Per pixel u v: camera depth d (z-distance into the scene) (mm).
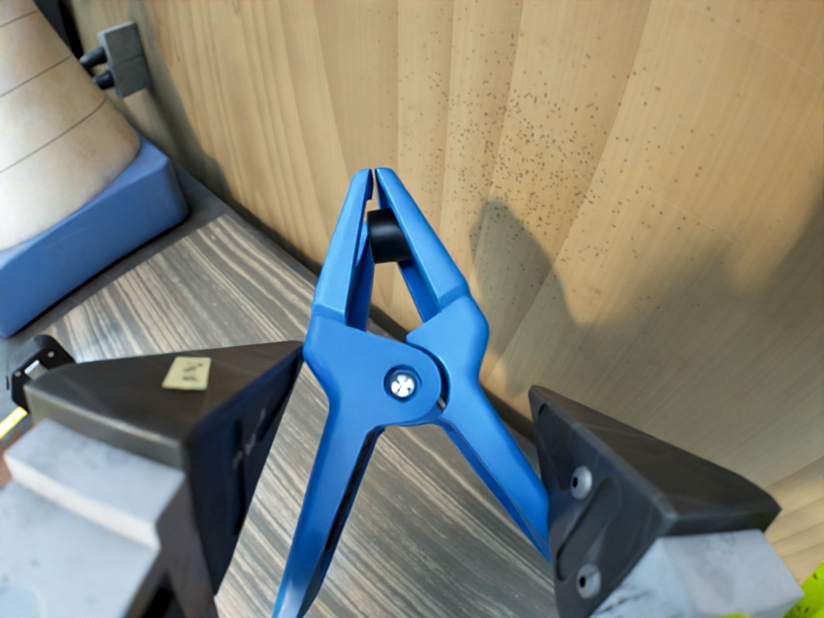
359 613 174
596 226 153
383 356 83
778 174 88
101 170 297
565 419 76
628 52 103
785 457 131
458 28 139
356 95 204
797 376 113
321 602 176
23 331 283
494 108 153
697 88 94
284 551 193
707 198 112
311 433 242
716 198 109
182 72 351
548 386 235
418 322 302
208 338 287
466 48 143
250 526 201
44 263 273
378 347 84
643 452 59
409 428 246
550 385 233
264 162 332
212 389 52
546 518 72
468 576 188
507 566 191
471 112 163
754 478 150
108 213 305
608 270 160
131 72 411
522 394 259
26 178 237
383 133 209
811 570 135
